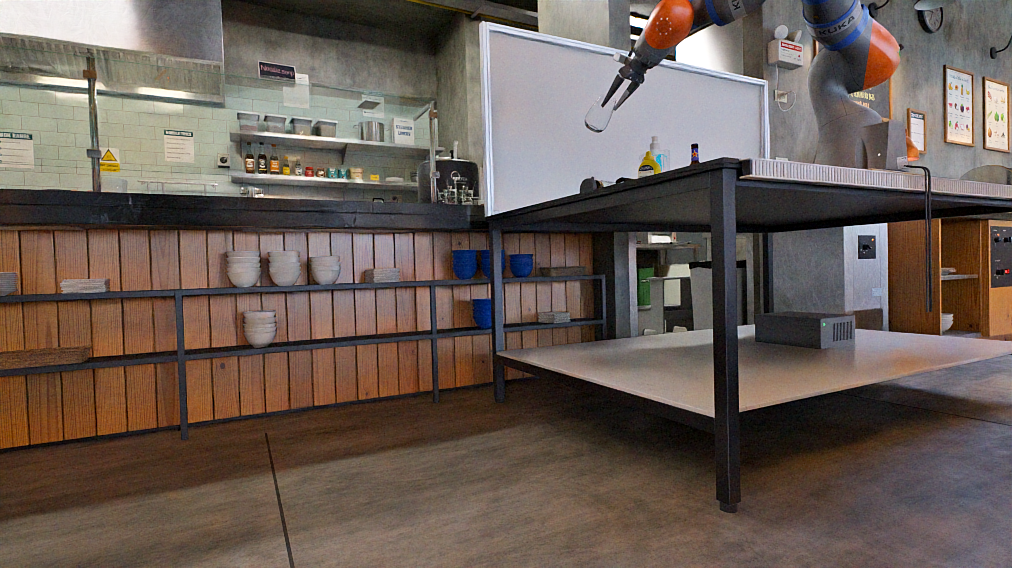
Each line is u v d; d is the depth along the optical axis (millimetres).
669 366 1874
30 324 1862
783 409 2114
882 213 2521
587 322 2765
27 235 1856
